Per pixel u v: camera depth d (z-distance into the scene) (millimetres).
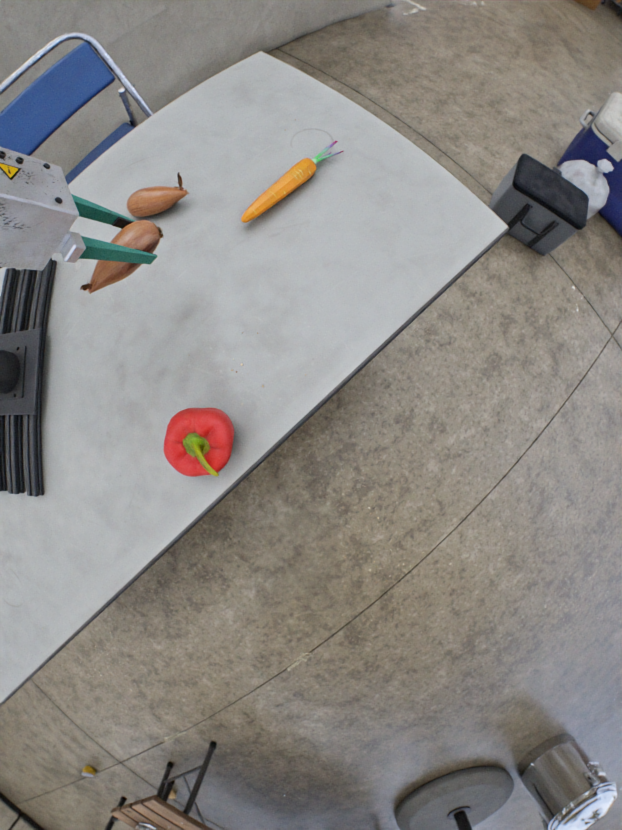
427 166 432
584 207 874
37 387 401
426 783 1048
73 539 415
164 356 423
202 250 428
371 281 425
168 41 850
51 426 421
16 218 153
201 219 430
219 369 422
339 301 424
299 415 419
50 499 417
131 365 423
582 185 913
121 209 432
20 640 408
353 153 433
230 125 437
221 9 825
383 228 428
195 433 355
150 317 425
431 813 962
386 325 423
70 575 413
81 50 438
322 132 435
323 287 425
